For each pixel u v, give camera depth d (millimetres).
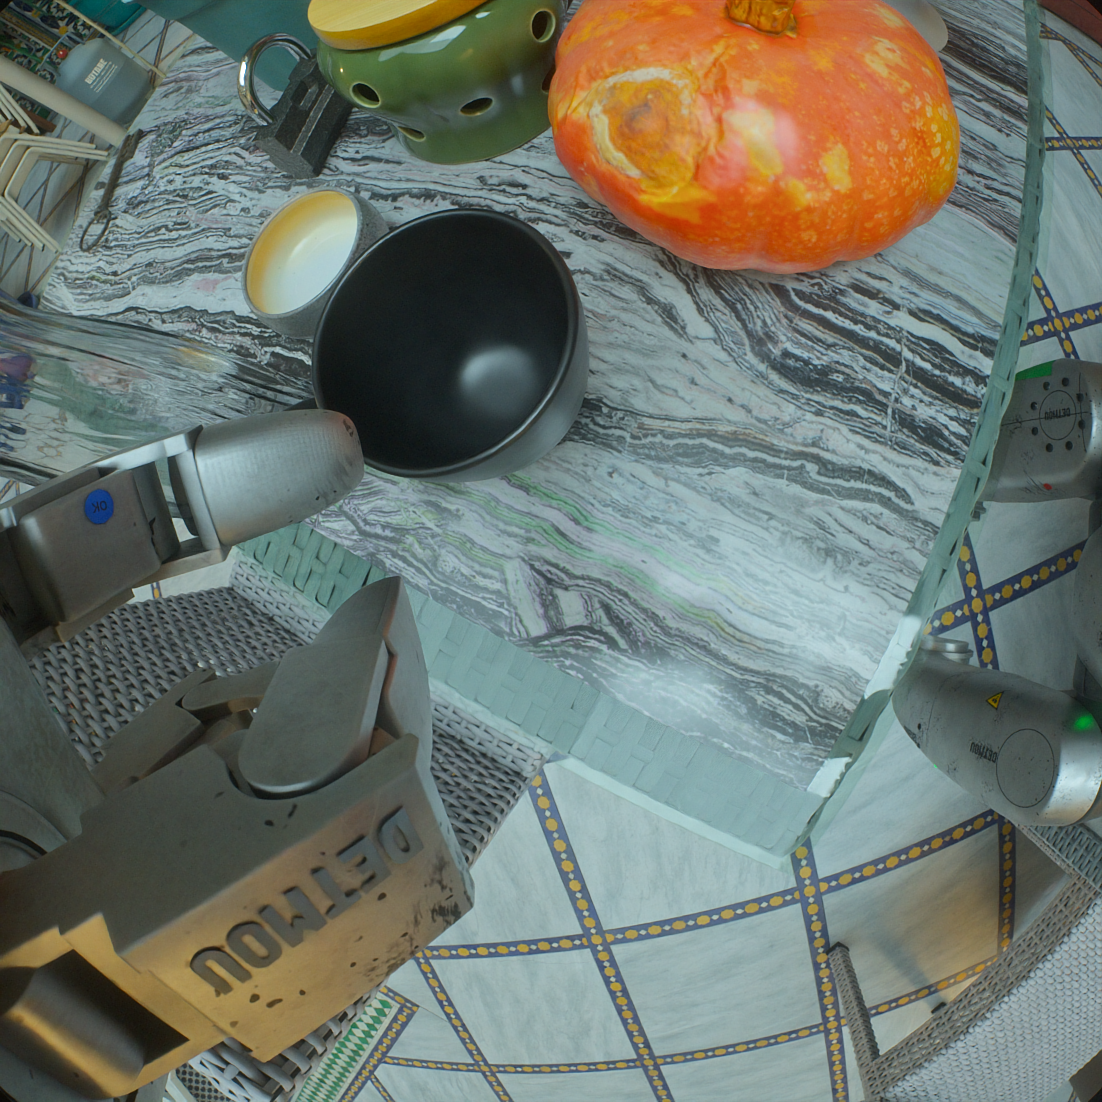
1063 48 647
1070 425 245
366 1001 261
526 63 190
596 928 1004
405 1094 1135
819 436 221
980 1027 419
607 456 242
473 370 245
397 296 202
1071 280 753
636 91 149
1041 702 267
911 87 121
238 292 295
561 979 1021
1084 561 242
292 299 275
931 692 394
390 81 182
